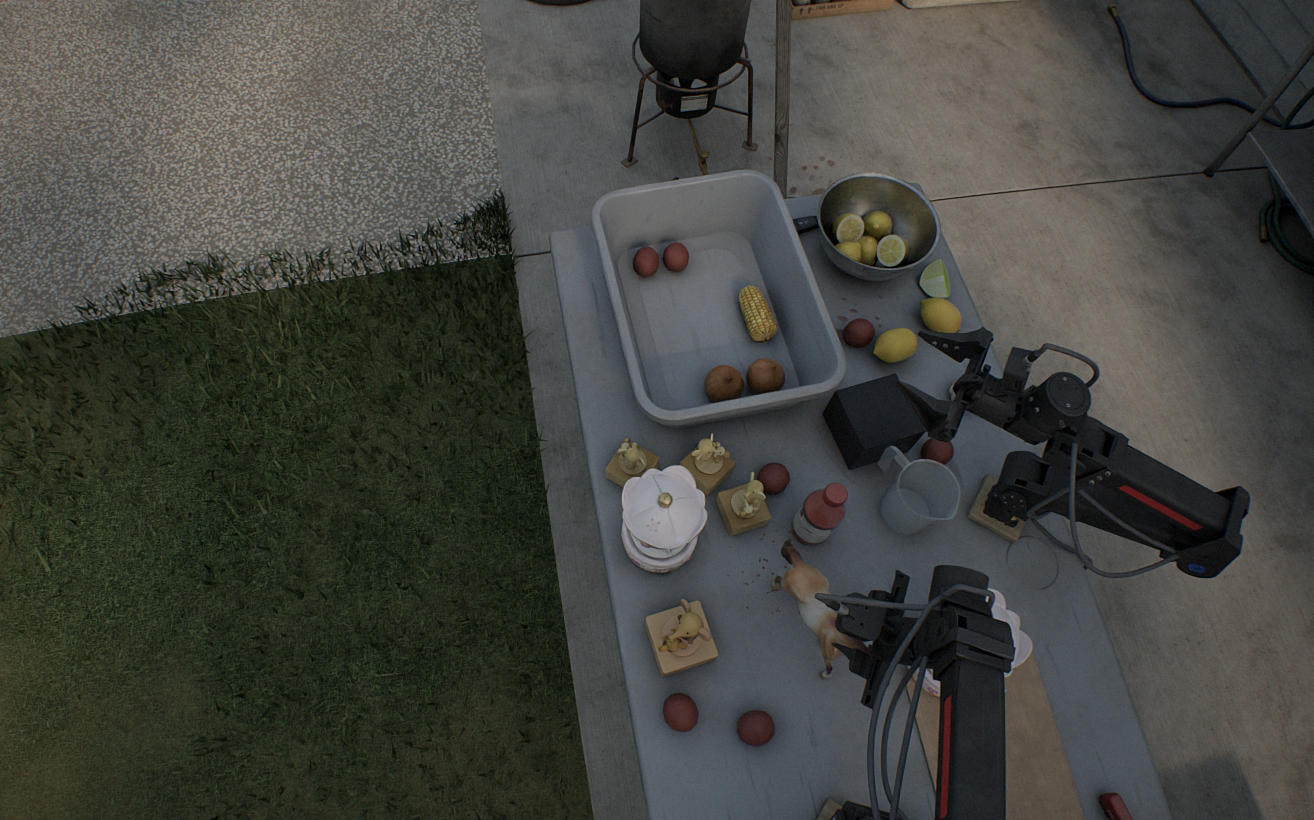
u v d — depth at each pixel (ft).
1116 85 8.916
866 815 2.930
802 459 4.161
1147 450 6.813
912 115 8.597
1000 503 3.836
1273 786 5.520
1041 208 8.029
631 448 3.825
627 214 4.528
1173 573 6.312
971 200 8.061
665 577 3.883
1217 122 8.701
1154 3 9.690
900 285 4.653
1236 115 8.772
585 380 4.368
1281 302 7.551
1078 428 3.105
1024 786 3.431
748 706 3.617
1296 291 7.618
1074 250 7.792
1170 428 6.909
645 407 3.825
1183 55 9.228
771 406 3.893
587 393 4.332
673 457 4.165
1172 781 5.582
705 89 7.307
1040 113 8.658
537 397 7.039
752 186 4.520
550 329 7.354
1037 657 3.702
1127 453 3.180
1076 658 3.696
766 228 4.540
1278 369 7.194
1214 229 7.958
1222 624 6.110
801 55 9.011
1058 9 9.530
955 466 4.143
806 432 4.230
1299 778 5.532
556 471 6.726
